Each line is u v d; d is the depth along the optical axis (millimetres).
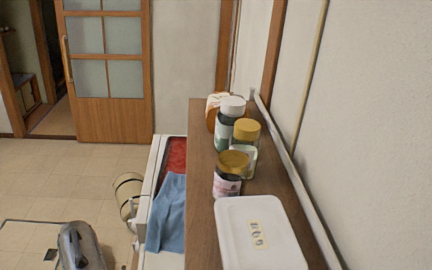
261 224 484
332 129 543
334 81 538
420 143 315
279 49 881
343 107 503
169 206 800
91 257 1610
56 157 2911
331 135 547
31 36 3462
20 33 3421
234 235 459
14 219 2122
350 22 475
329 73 558
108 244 2056
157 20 2640
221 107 727
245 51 1453
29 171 2662
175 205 805
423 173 308
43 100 3958
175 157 1042
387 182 374
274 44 890
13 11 3264
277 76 908
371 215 405
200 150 788
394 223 352
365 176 428
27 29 3407
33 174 2632
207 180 680
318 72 609
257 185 679
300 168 700
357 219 442
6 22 3322
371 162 414
